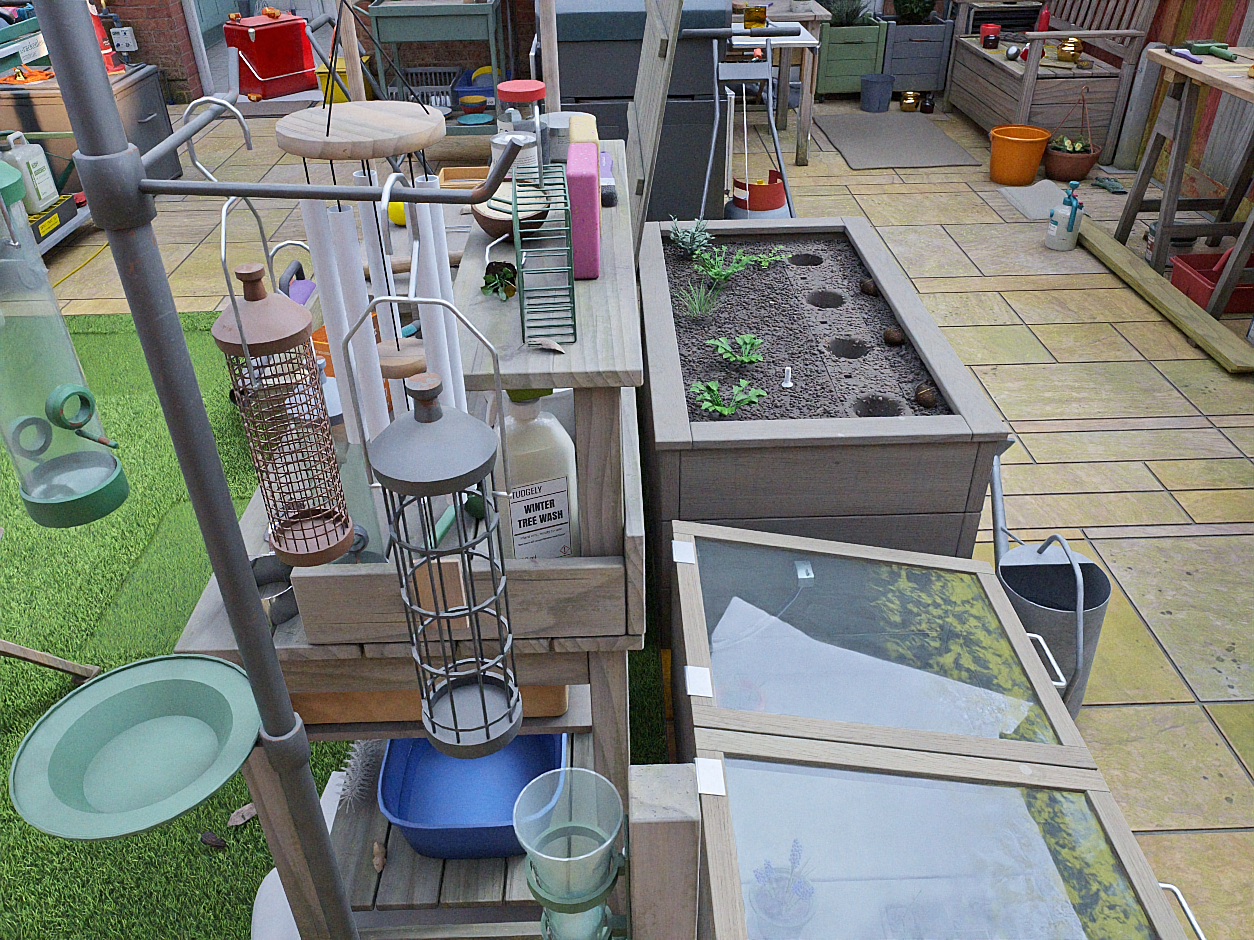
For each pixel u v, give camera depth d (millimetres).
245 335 749
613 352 923
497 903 1451
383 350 743
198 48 6612
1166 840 1743
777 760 1414
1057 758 1510
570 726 1246
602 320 983
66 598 2359
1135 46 4778
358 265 657
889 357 2227
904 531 2001
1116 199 4641
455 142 5674
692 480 1919
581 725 1246
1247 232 3246
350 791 1571
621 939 816
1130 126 4884
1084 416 2975
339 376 744
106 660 2176
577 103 3472
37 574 2439
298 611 1116
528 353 924
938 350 2150
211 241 4367
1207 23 4398
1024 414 2991
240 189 539
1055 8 5873
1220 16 4300
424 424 599
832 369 2193
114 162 533
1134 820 1777
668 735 1962
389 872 1490
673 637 1906
